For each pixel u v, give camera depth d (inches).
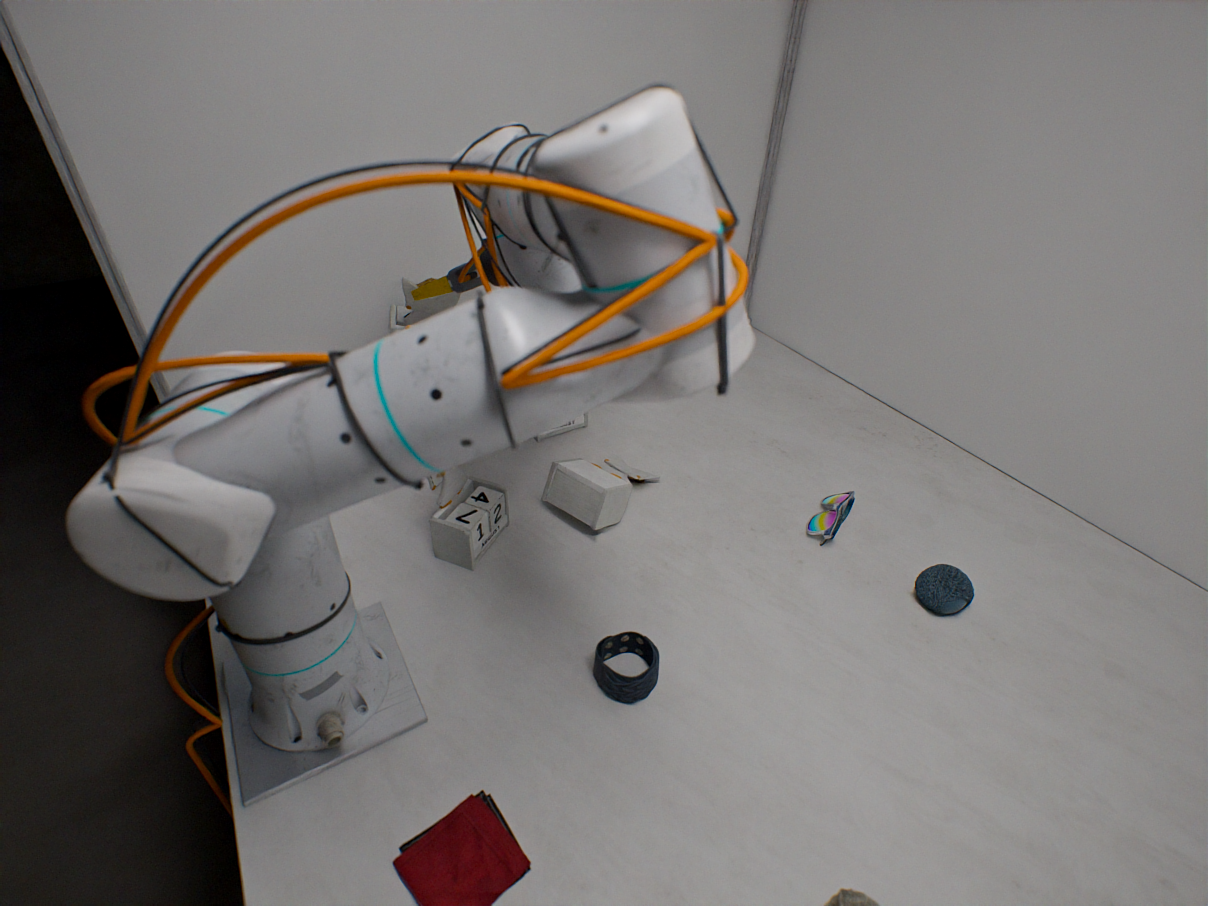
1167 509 38.28
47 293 131.88
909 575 37.89
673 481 44.28
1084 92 36.09
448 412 15.91
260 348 42.95
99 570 17.90
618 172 13.81
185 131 34.80
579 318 16.18
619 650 32.49
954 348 46.99
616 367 16.32
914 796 27.47
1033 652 33.73
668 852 25.37
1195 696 31.91
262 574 22.39
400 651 32.03
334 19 35.53
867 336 53.26
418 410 15.94
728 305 15.66
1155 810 27.34
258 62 34.83
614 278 15.29
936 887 24.70
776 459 46.76
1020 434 44.59
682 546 39.20
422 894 23.51
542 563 37.67
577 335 14.76
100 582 71.18
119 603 68.95
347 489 17.28
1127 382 38.22
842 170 50.90
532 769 27.85
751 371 57.32
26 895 47.23
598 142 13.54
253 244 39.41
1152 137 34.11
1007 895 24.56
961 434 48.43
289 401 16.84
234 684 30.20
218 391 17.03
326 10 35.13
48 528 77.64
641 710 30.28
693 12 45.94
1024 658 33.40
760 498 43.13
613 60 44.81
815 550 39.31
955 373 47.47
